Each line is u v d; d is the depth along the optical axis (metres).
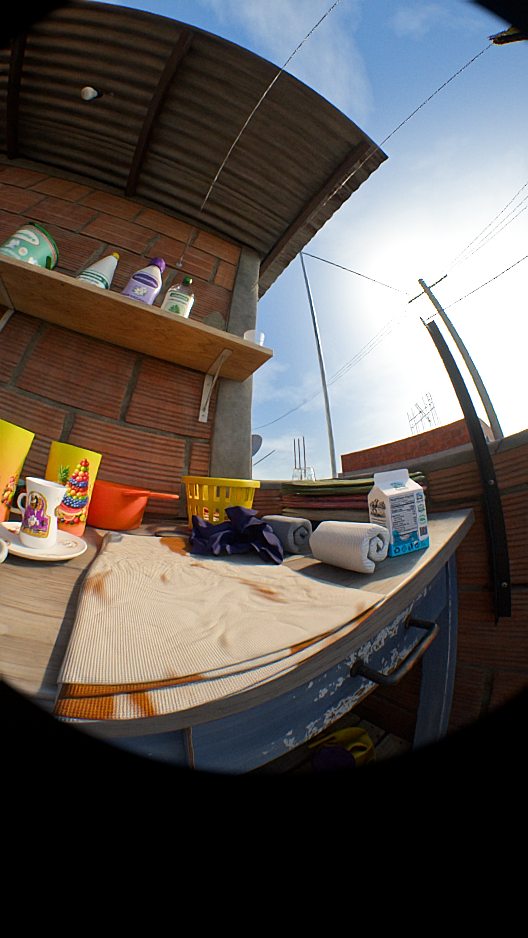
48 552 0.101
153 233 0.839
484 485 0.295
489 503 0.282
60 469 0.191
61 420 0.380
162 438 0.516
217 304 0.862
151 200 0.957
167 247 0.848
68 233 0.578
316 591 0.123
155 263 0.607
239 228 1.138
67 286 0.355
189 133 0.672
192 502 0.372
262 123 0.658
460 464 0.378
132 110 0.522
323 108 0.582
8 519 0.124
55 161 0.614
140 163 0.732
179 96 0.514
